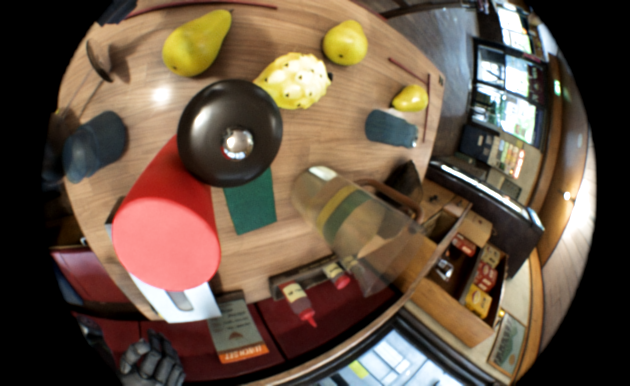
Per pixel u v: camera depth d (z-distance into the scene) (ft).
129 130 0.411
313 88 0.589
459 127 9.090
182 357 1.049
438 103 1.609
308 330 2.039
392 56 0.983
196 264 0.205
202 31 0.308
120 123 0.366
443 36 4.549
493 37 6.247
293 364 1.567
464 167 6.584
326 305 2.483
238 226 0.812
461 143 9.907
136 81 0.343
